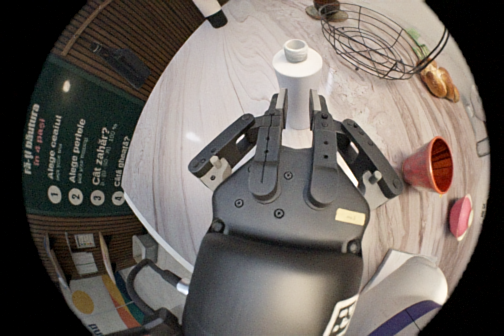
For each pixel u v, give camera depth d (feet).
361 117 0.688
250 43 1.041
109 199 3.227
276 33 0.976
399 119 0.589
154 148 1.204
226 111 0.978
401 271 0.198
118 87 2.566
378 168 0.187
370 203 0.182
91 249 2.143
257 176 0.200
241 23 1.166
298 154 0.239
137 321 2.910
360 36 0.678
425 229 0.406
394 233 0.518
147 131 1.308
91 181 2.463
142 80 3.020
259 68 0.955
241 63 1.020
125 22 1.367
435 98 0.419
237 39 1.109
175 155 1.080
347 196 0.181
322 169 0.187
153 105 1.363
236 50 1.074
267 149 0.233
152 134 1.257
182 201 0.992
